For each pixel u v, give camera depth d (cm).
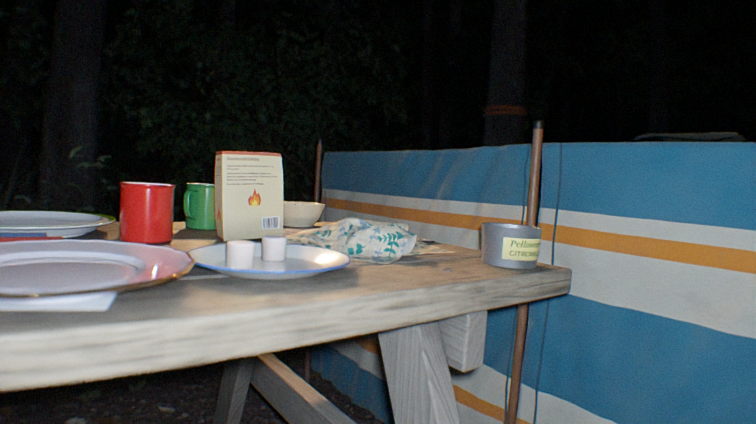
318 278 49.7
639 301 81.4
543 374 96.8
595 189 88.0
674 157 76.1
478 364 56.6
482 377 111.4
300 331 39.0
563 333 93.8
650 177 79.3
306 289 44.3
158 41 484.2
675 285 76.1
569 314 92.9
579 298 90.8
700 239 72.8
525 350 100.7
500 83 369.8
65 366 27.8
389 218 142.1
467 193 116.7
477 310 54.3
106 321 30.3
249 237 75.3
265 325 36.9
